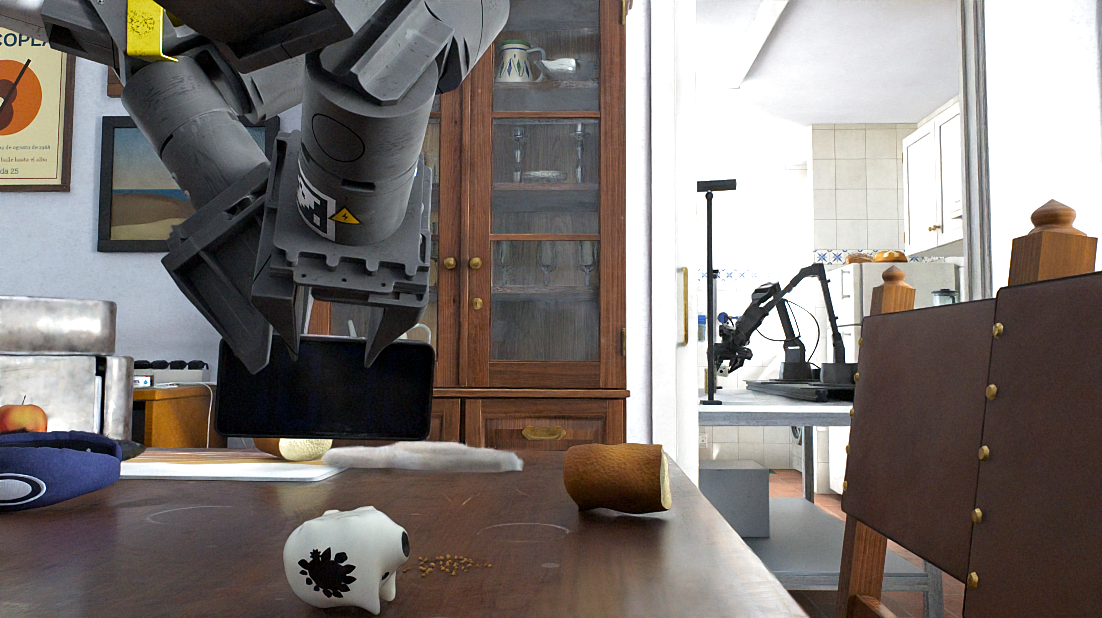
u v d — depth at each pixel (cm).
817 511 365.3
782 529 326.6
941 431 72.7
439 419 208.3
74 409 136.7
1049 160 243.5
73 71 255.2
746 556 52.9
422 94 37.4
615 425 205.8
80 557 51.8
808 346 648.6
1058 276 53.9
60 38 56.6
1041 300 51.4
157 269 251.3
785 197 700.1
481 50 42.4
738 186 702.2
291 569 40.6
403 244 45.6
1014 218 242.8
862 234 571.5
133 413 248.7
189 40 58.2
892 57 450.0
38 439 79.0
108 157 251.5
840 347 305.2
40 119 255.1
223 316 53.0
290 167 45.9
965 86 255.8
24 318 133.0
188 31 56.0
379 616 40.3
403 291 45.9
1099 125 243.6
